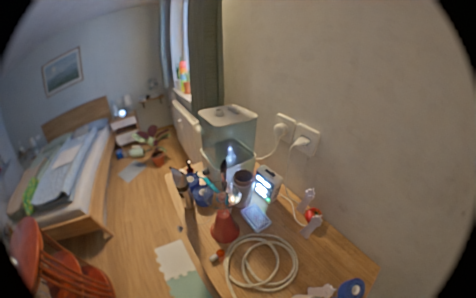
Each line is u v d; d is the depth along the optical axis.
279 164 0.539
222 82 0.553
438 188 0.080
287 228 0.387
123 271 0.655
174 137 2.446
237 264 0.300
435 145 0.090
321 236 0.348
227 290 0.239
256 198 0.490
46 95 0.885
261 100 0.517
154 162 1.724
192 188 0.490
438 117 0.075
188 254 0.916
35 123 0.842
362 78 0.211
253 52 0.459
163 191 1.448
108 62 1.513
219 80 0.536
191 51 0.598
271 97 0.470
